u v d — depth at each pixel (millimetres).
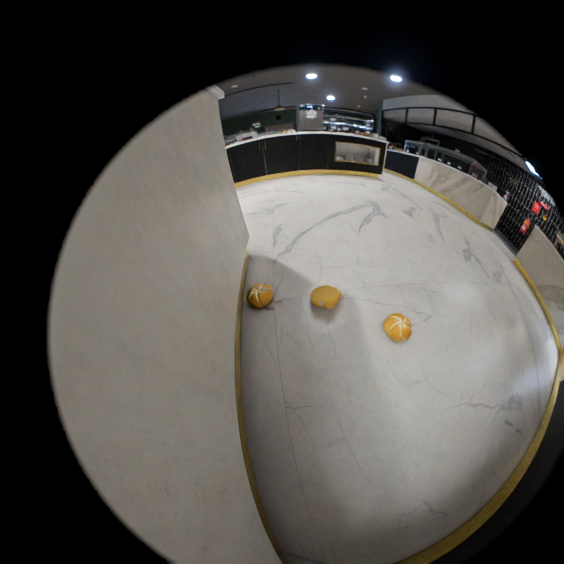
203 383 238
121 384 75
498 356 476
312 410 430
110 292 66
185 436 150
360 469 347
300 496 309
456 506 206
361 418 417
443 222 1146
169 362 164
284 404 437
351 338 531
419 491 285
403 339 515
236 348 482
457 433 361
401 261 727
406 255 757
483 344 509
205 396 233
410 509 254
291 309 585
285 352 510
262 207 1117
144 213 88
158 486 60
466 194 1409
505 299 664
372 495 302
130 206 56
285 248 766
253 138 1164
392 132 2049
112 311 71
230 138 2793
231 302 428
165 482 74
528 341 500
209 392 249
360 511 276
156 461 80
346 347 517
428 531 175
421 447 360
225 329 370
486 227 1561
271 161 1586
